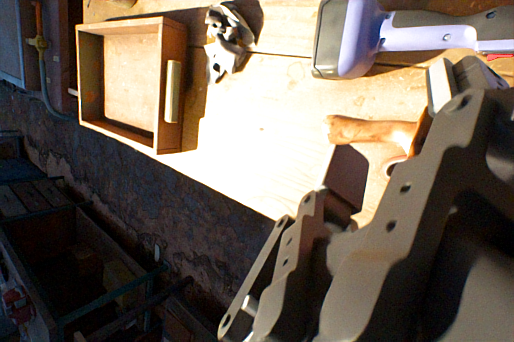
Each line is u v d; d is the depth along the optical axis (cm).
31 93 107.2
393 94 29.3
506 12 18.8
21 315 156.6
